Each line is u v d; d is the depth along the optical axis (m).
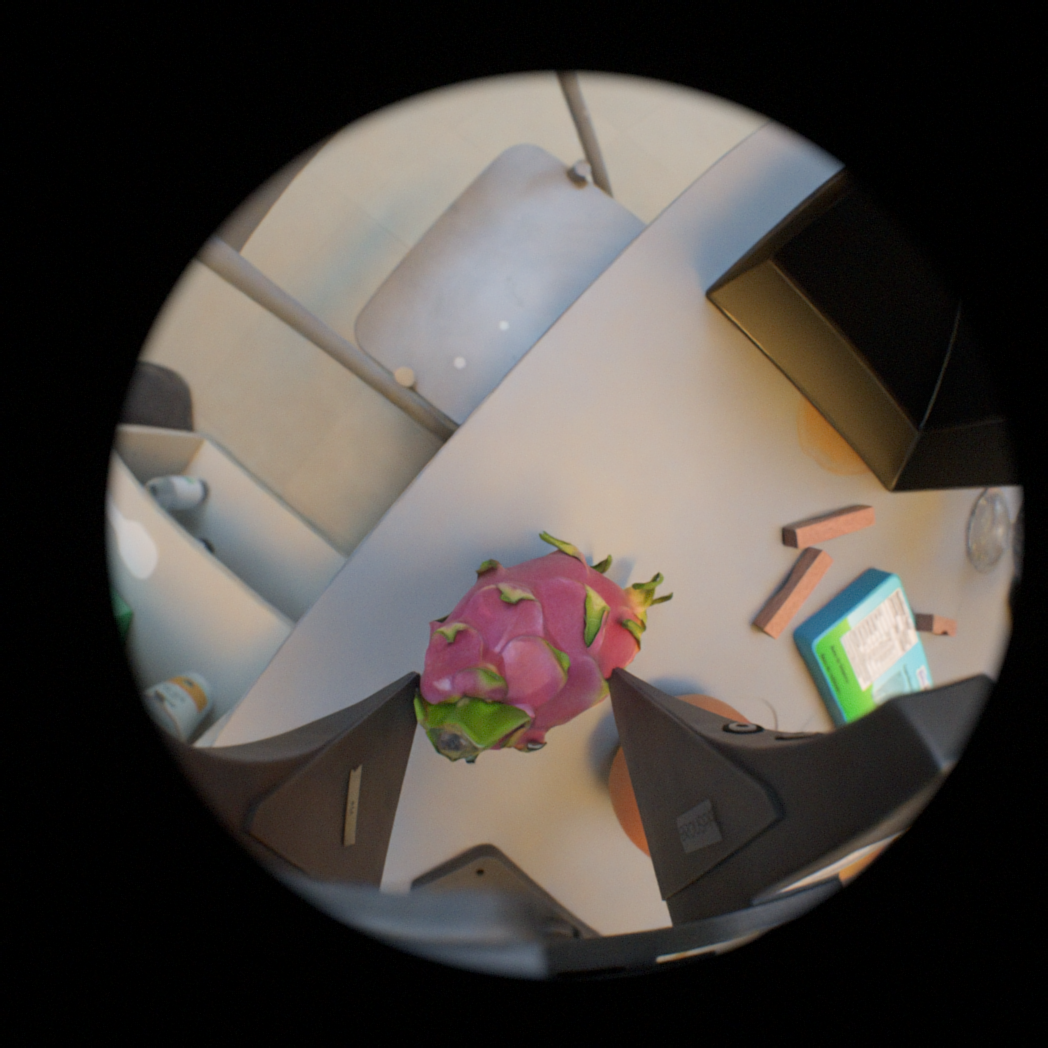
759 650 0.241
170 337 0.776
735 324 0.213
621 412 0.212
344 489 0.884
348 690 0.208
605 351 0.207
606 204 0.464
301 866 0.055
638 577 0.224
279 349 0.826
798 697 0.251
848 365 0.219
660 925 0.262
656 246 0.204
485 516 0.208
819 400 0.225
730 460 0.224
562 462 0.211
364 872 0.080
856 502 0.240
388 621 0.207
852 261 0.220
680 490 0.222
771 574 0.236
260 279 0.258
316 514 0.881
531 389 0.204
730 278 0.204
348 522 0.894
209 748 0.054
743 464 0.225
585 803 0.237
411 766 0.218
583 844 0.241
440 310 0.453
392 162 0.807
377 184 0.810
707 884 0.072
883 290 0.226
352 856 0.075
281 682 0.202
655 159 0.891
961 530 0.258
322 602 0.201
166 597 0.486
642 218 0.906
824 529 0.224
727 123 0.901
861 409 0.227
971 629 0.273
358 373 0.385
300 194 0.783
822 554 0.225
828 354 0.218
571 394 0.207
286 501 0.868
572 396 0.207
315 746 0.067
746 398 0.221
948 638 0.269
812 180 0.212
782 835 0.052
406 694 0.117
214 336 0.797
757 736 0.070
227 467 0.761
